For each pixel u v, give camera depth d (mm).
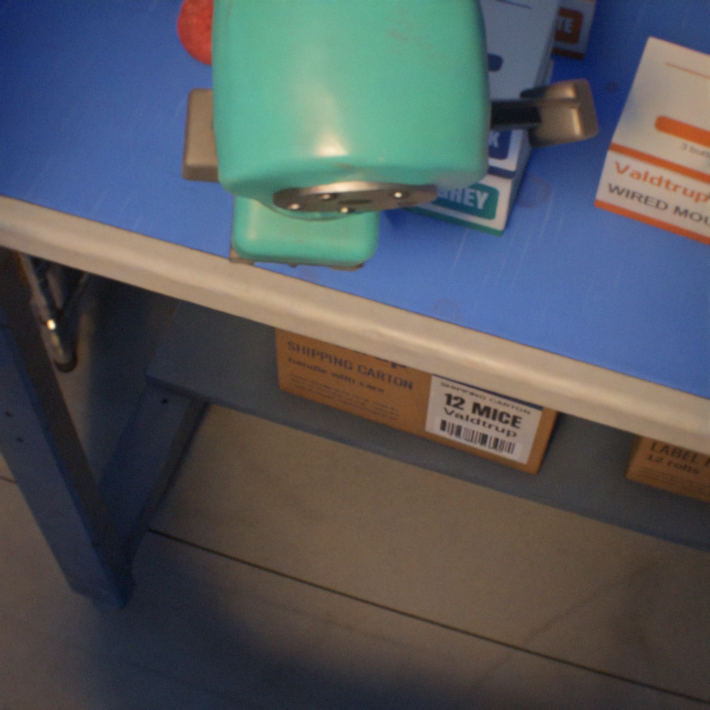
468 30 367
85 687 1524
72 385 1746
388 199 390
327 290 754
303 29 352
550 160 807
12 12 871
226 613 1582
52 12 871
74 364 1754
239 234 474
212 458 1694
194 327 1628
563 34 837
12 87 833
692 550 1636
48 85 834
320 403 1575
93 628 1565
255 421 1724
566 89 487
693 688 1538
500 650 1563
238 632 1569
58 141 808
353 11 352
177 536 1634
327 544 1634
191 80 837
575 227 780
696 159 740
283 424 1576
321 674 1543
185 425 1590
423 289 753
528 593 1603
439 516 1657
